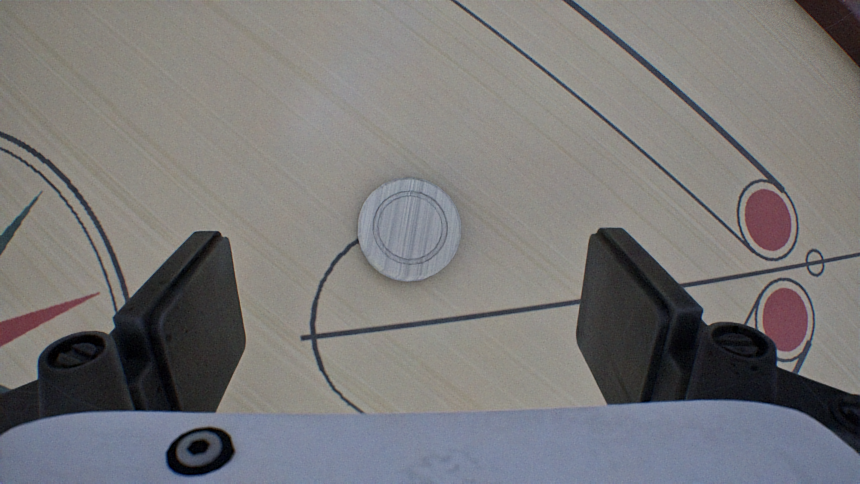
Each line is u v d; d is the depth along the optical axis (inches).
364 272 6.15
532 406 6.20
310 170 6.23
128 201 5.83
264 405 5.74
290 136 6.26
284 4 6.52
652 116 7.09
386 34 6.66
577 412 2.04
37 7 5.98
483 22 6.91
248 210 6.05
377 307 6.11
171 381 3.20
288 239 6.07
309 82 6.40
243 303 5.88
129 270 5.72
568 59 7.02
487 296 6.33
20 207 5.60
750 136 7.34
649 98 7.13
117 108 5.97
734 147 7.25
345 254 6.14
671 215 6.90
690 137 7.15
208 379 3.81
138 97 6.04
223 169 6.07
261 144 6.19
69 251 5.63
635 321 3.58
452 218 6.08
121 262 5.72
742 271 6.95
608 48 7.16
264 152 6.18
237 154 6.13
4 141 5.67
